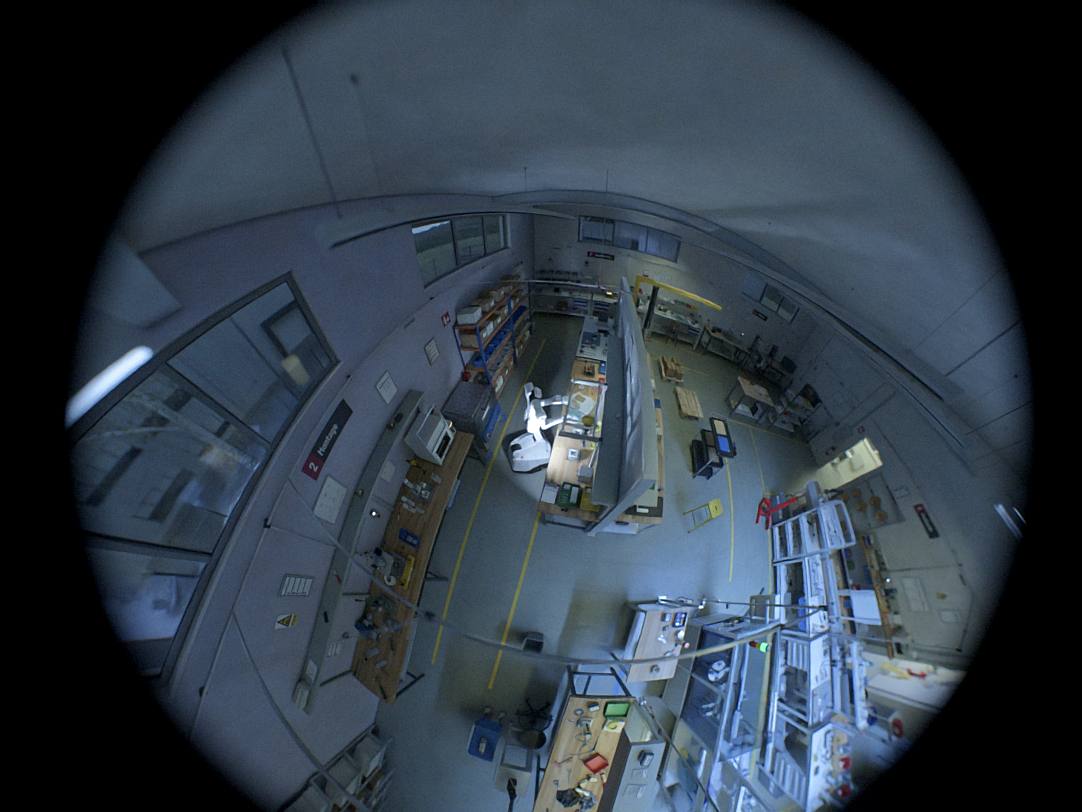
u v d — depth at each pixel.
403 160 0.367
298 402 0.832
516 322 4.456
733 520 2.692
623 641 1.742
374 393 1.720
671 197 1.271
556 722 0.837
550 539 2.842
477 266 2.879
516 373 4.841
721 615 1.509
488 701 1.033
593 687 1.244
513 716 0.888
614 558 2.627
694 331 5.198
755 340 4.715
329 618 0.606
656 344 5.770
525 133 0.397
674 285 4.820
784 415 3.403
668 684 1.024
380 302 1.412
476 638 0.432
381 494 1.929
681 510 2.981
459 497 3.180
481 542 2.771
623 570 2.498
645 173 0.810
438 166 0.593
